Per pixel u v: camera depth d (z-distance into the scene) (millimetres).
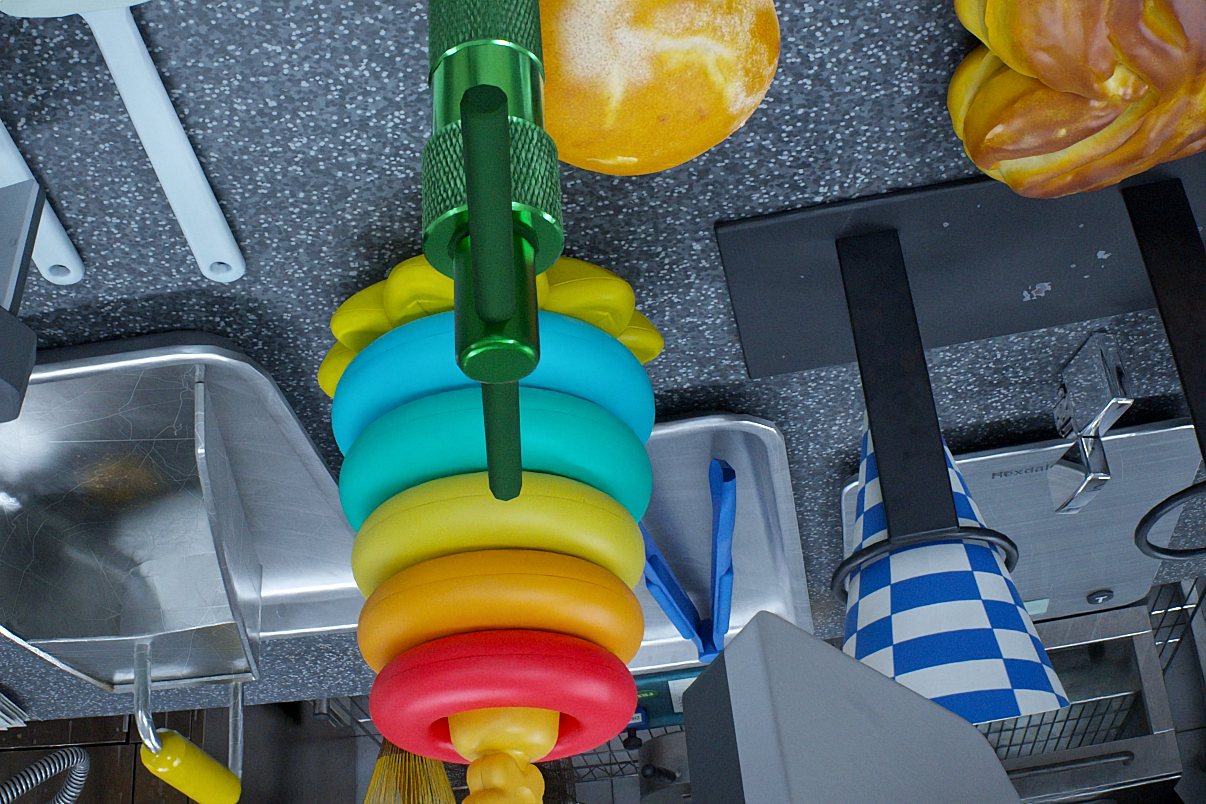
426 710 510
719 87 460
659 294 644
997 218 600
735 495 736
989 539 539
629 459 559
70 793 2009
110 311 638
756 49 464
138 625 812
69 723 2170
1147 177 581
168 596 817
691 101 457
